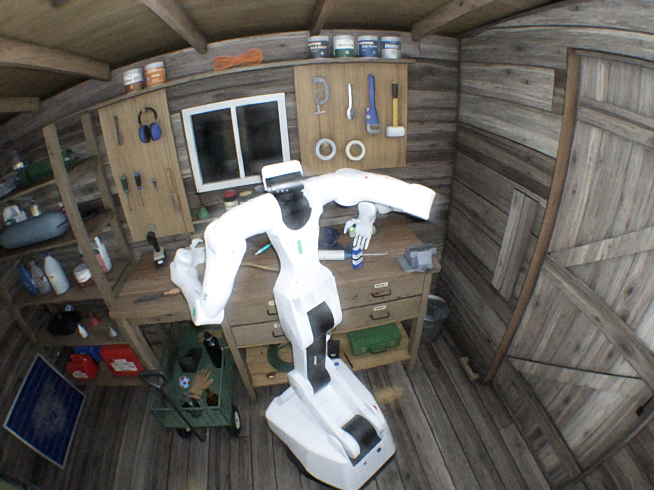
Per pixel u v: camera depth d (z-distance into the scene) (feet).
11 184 3.622
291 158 5.548
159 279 4.993
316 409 4.090
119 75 4.038
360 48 4.489
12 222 4.109
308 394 4.184
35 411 3.828
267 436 5.306
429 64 5.049
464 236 6.240
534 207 3.916
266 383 5.796
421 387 6.104
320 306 3.589
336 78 4.898
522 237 4.292
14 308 4.281
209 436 5.229
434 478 4.305
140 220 5.422
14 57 1.596
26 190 3.327
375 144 5.641
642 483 1.491
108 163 4.763
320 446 4.026
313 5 3.573
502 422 5.004
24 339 4.623
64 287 4.655
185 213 5.576
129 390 6.001
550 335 4.120
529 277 4.398
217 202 5.681
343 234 6.011
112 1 1.984
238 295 4.561
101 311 6.030
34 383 4.163
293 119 5.195
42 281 4.479
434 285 7.871
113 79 4.037
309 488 4.368
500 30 3.677
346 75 4.898
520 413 4.832
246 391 6.254
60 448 3.969
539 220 3.909
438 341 7.186
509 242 4.650
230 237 2.576
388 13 4.008
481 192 5.375
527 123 3.773
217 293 2.724
